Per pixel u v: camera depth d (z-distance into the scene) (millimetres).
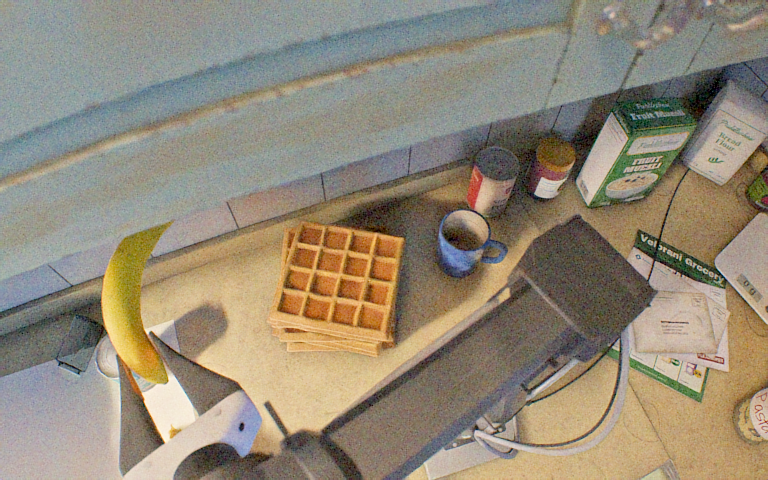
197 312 760
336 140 228
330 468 191
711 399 683
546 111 831
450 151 827
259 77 186
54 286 704
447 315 763
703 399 684
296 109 201
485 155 796
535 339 255
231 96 189
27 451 629
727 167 861
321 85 196
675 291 776
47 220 192
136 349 384
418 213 860
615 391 408
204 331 743
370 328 644
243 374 710
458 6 187
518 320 261
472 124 257
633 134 691
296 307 659
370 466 205
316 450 197
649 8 224
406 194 862
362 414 219
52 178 175
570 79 253
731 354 721
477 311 308
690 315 751
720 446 644
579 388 700
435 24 197
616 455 646
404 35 196
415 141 251
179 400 684
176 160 198
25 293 686
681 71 287
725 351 720
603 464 640
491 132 824
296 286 675
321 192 786
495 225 849
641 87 877
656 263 805
